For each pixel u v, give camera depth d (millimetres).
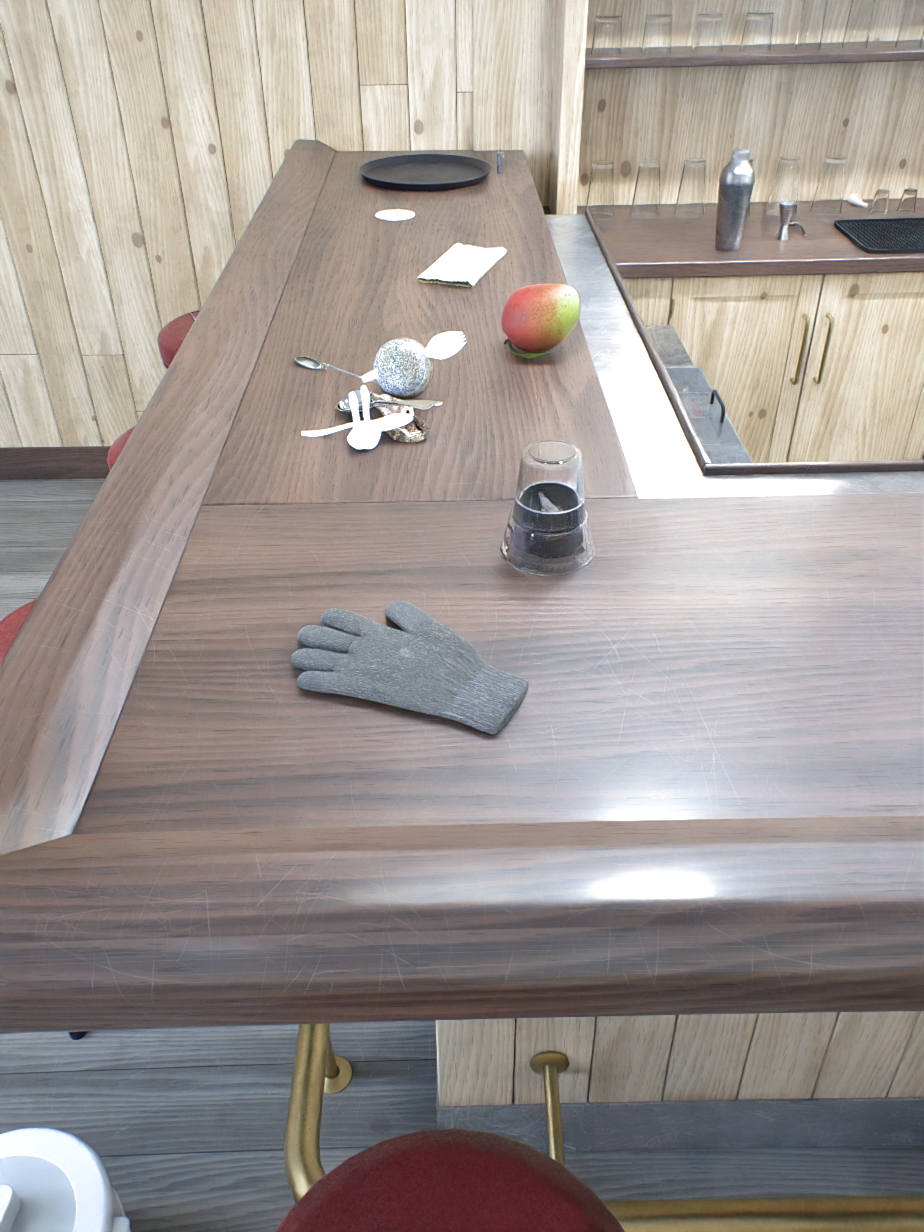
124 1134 1724
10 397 3485
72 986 726
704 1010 759
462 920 732
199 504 1288
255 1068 1815
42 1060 1834
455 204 2531
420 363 1504
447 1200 903
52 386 3466
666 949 732
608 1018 1484
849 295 2743
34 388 3468
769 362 2846
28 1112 1757
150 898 748
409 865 772
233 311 1805
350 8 2851
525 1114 1623
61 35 2877
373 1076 1800
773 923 734
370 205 2529
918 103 3005
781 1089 1601
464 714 945
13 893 754
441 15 2865
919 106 3009
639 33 2882
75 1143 1454
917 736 931
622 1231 898
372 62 2927
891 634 1059
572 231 2425
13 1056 1841
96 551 1145
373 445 1425
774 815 853
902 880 756
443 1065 1544
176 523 1234
